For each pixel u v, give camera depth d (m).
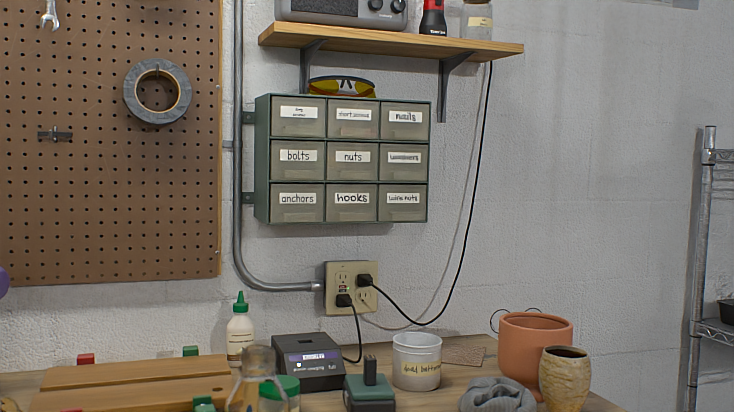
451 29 1.435
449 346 1.417
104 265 1.214
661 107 1.649
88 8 1.164
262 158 1.220
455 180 1.473
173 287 1.285
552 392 1.026
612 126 1.604
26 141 1.151
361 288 1.363
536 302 1.577
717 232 1.752
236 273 1.325
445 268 1.484
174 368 1.103
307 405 1.077
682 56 1.657
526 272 1.560
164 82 1.219
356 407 1.004
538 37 1.511
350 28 1.181
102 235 1.232
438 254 1.475
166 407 0.957
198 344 1.312
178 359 1.150
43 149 1.161
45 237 1.176
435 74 1.432
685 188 1.700
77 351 1.236
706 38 1.679
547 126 1.541
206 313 1.312
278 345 1.189
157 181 1.257
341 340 1.416
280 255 1.352
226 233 1.310
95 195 1.197
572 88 1.555
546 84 1.530
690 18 1.656
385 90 1.396
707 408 1.800
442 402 1.105
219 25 1.248
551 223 1.570
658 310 1.708
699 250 1.682
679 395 1.762
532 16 1.499
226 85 1.283
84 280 1.205
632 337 1.687
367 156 1.231
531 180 1.541
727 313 1.657
